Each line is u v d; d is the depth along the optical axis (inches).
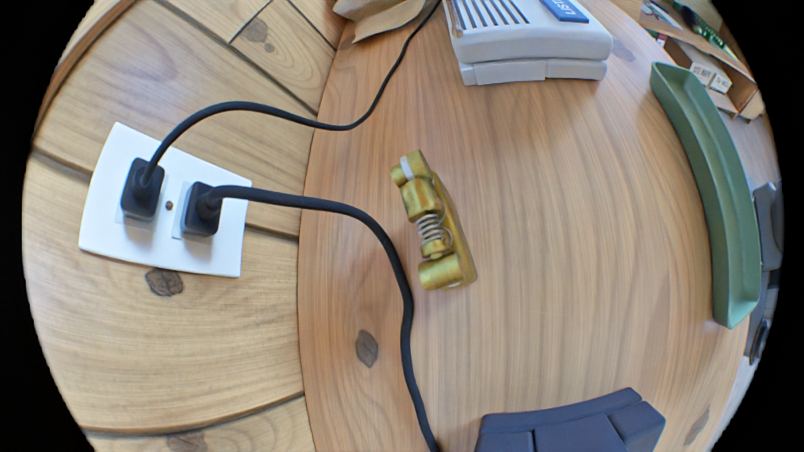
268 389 4.54
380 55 7.63
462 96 5.54
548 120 4.39
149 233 2.49
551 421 2.44
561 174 4.07
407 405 4.28
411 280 5.02
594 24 2.41
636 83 3.16
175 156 3.08
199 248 3.68
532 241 4.11
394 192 5.72
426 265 2.86
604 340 2.90
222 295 4.18
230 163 4.77
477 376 3.89
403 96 6.43
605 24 3.62
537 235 4.09
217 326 3.82
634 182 3.18
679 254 2.26
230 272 4.40
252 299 5.01
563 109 4.25
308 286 6.27
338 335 5.48
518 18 3.33
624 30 3.18
